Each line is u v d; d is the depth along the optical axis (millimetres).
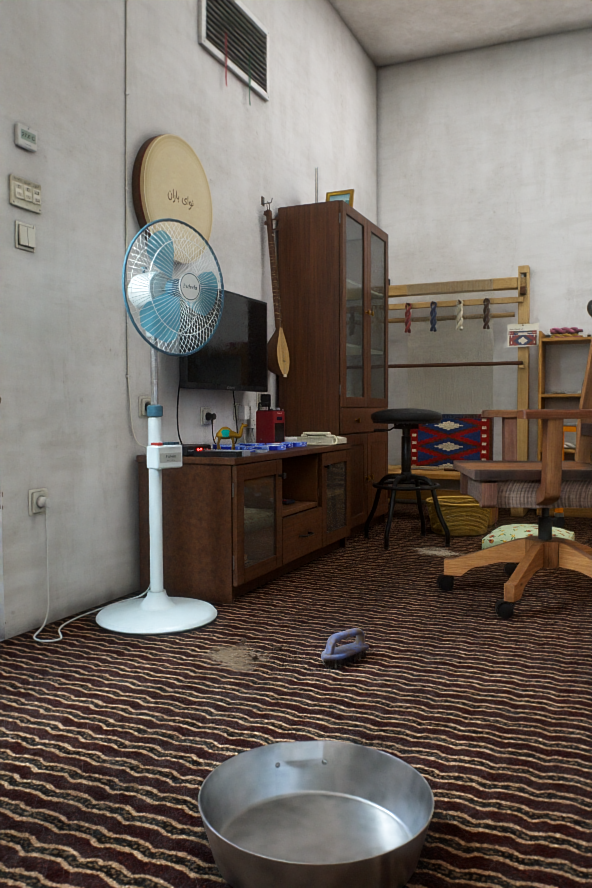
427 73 5174
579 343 4798
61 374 2354
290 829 1159
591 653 2010
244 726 1557
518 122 4931
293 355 3772
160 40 2815
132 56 2655
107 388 2569
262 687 1781
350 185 4835
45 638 2161
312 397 3738
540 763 1379
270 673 1877
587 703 1663
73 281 2397
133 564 2724
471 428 4975
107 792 1279
